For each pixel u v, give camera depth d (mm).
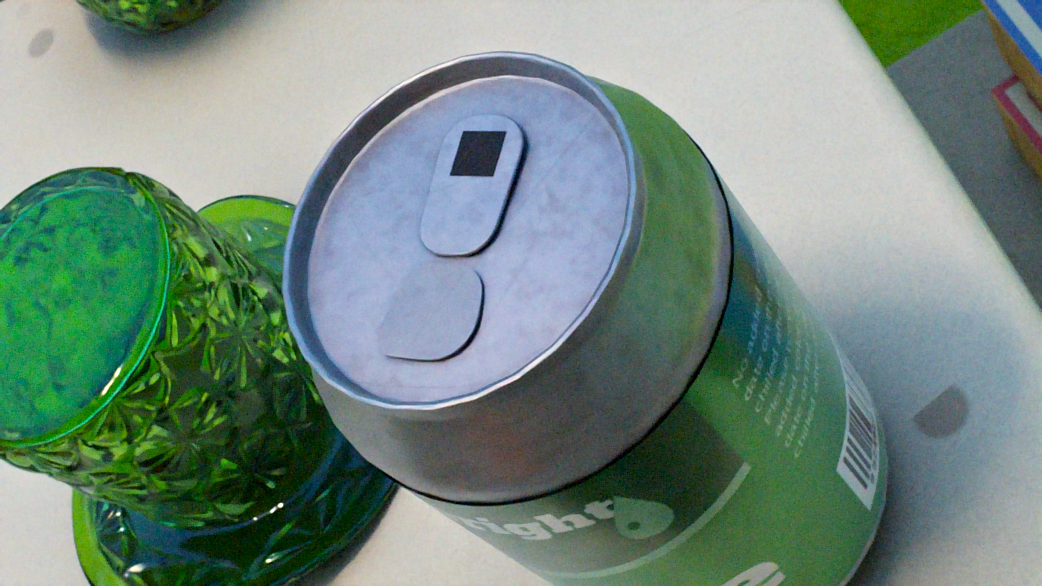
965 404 295
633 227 202
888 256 317
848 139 333
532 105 223
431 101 233
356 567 348
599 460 211
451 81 231
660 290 206
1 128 480
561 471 211
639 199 205
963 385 297
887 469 284
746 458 231
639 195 205
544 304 208
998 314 300
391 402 208
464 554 336
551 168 216
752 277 223
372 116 234
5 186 467
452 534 340
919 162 323
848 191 328
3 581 399
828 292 320
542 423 206
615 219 208
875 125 331
